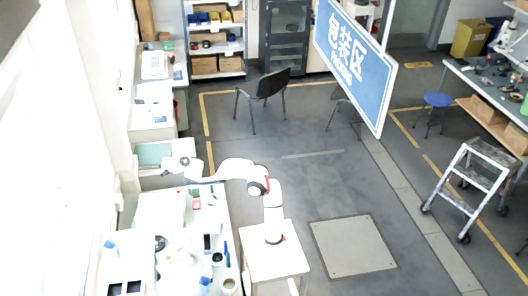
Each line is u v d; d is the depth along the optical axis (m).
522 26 4.410
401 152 4.559
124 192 2.971
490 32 6.317
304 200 3.948
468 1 6.264
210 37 5.617
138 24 5.438
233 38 5.716
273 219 2.411
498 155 3.348
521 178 3.854
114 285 1.742
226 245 2.416
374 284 3.221
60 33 1.942
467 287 3.207
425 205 3.753
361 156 4.495
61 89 1.875
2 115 1.411
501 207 3.751
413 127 4.926
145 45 4.819
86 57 2.278
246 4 5.615
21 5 1.460
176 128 4.436
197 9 5.344
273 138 4.742
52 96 1.888
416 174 4.267
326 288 3.189
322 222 3.726
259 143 4.663
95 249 1.856
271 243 2.600
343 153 4.533
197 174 2.324
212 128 4.889
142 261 1.853
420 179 4.206
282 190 4.055
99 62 2.311
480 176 3.822
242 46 5.595
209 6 5.349
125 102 3.498
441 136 4.808
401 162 4.420
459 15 6.391
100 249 1.904
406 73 6.065
